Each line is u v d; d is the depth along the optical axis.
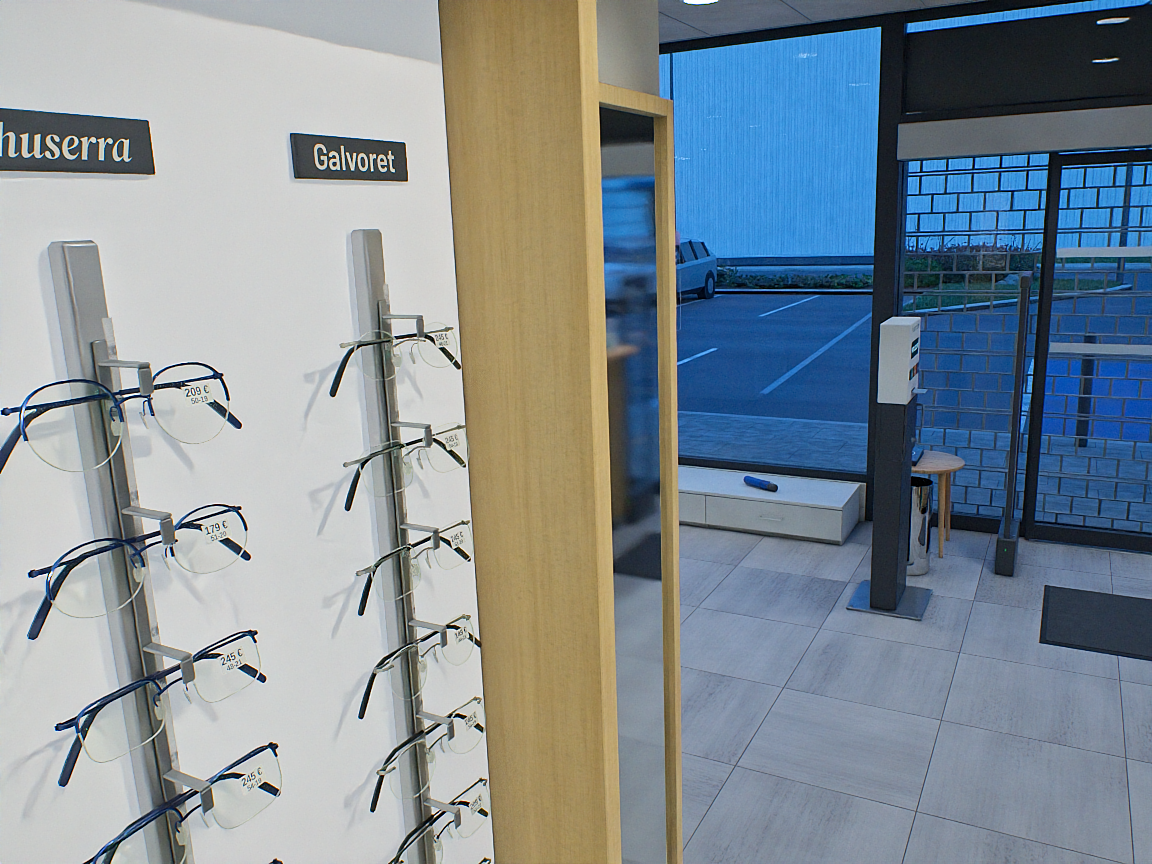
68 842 0.509
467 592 0.843
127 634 0.514
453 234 0.784
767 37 5.264
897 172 5.080
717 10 4.732
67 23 0.474
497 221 0.761
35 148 0.459
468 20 0.733
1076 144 4.530
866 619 4.235
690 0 4.479
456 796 0.851
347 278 0.673
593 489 0.772
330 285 0.658
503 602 0.845
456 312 0.795
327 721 0.689
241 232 0.584
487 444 0.815
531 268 0.755
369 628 0.724
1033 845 2.692
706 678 3.751
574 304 0.743
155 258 0.531
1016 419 4.491
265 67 0.591
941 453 5.142
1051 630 4.033
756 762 3.161
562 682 0.832
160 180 0.530
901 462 4.123
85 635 0.509
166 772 0.539
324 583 0.675
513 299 0.769
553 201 0.732
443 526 0.802
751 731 3.352
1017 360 4.432
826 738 3.288
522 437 0.795
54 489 0.488
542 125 0.722
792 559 5.006
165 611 0.555
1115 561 4.798
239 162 0.579
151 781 0.535
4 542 0.466
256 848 0.635
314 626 0.670
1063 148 4.560
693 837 2.790
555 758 0.856
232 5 0.565
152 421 0.537
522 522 0.815
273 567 0.630
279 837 0.654
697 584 4.716
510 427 0.799
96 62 0.490
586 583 0.796
